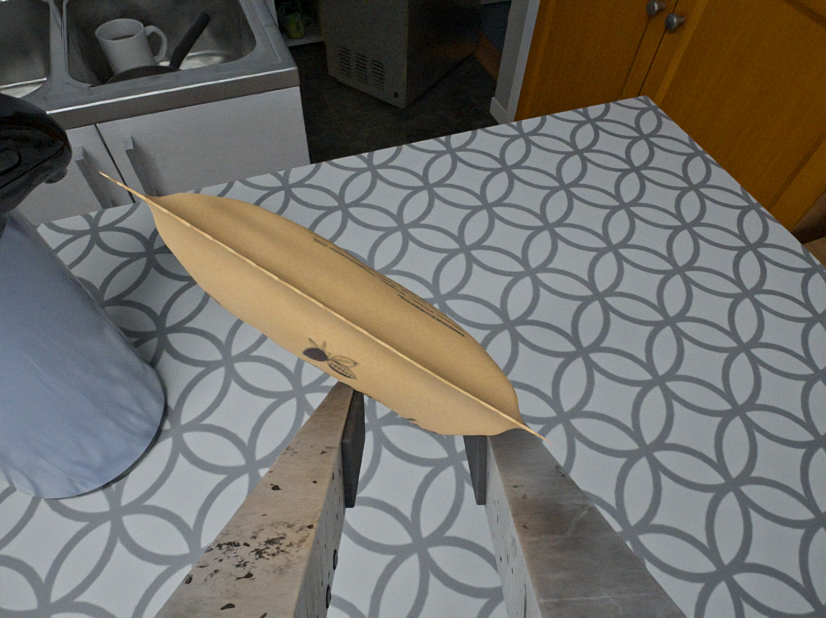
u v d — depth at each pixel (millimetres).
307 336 96
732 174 916
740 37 828
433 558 422
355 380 102
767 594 418
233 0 975
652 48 989
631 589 70
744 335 563
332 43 2153
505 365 527
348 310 91
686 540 439
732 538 442
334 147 2083
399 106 2221
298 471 99
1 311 288
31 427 343
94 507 429
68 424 363
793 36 752
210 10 1027
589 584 71
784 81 784
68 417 360
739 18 820
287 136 887
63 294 334
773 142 829
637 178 701
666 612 66
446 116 2237
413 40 1980
